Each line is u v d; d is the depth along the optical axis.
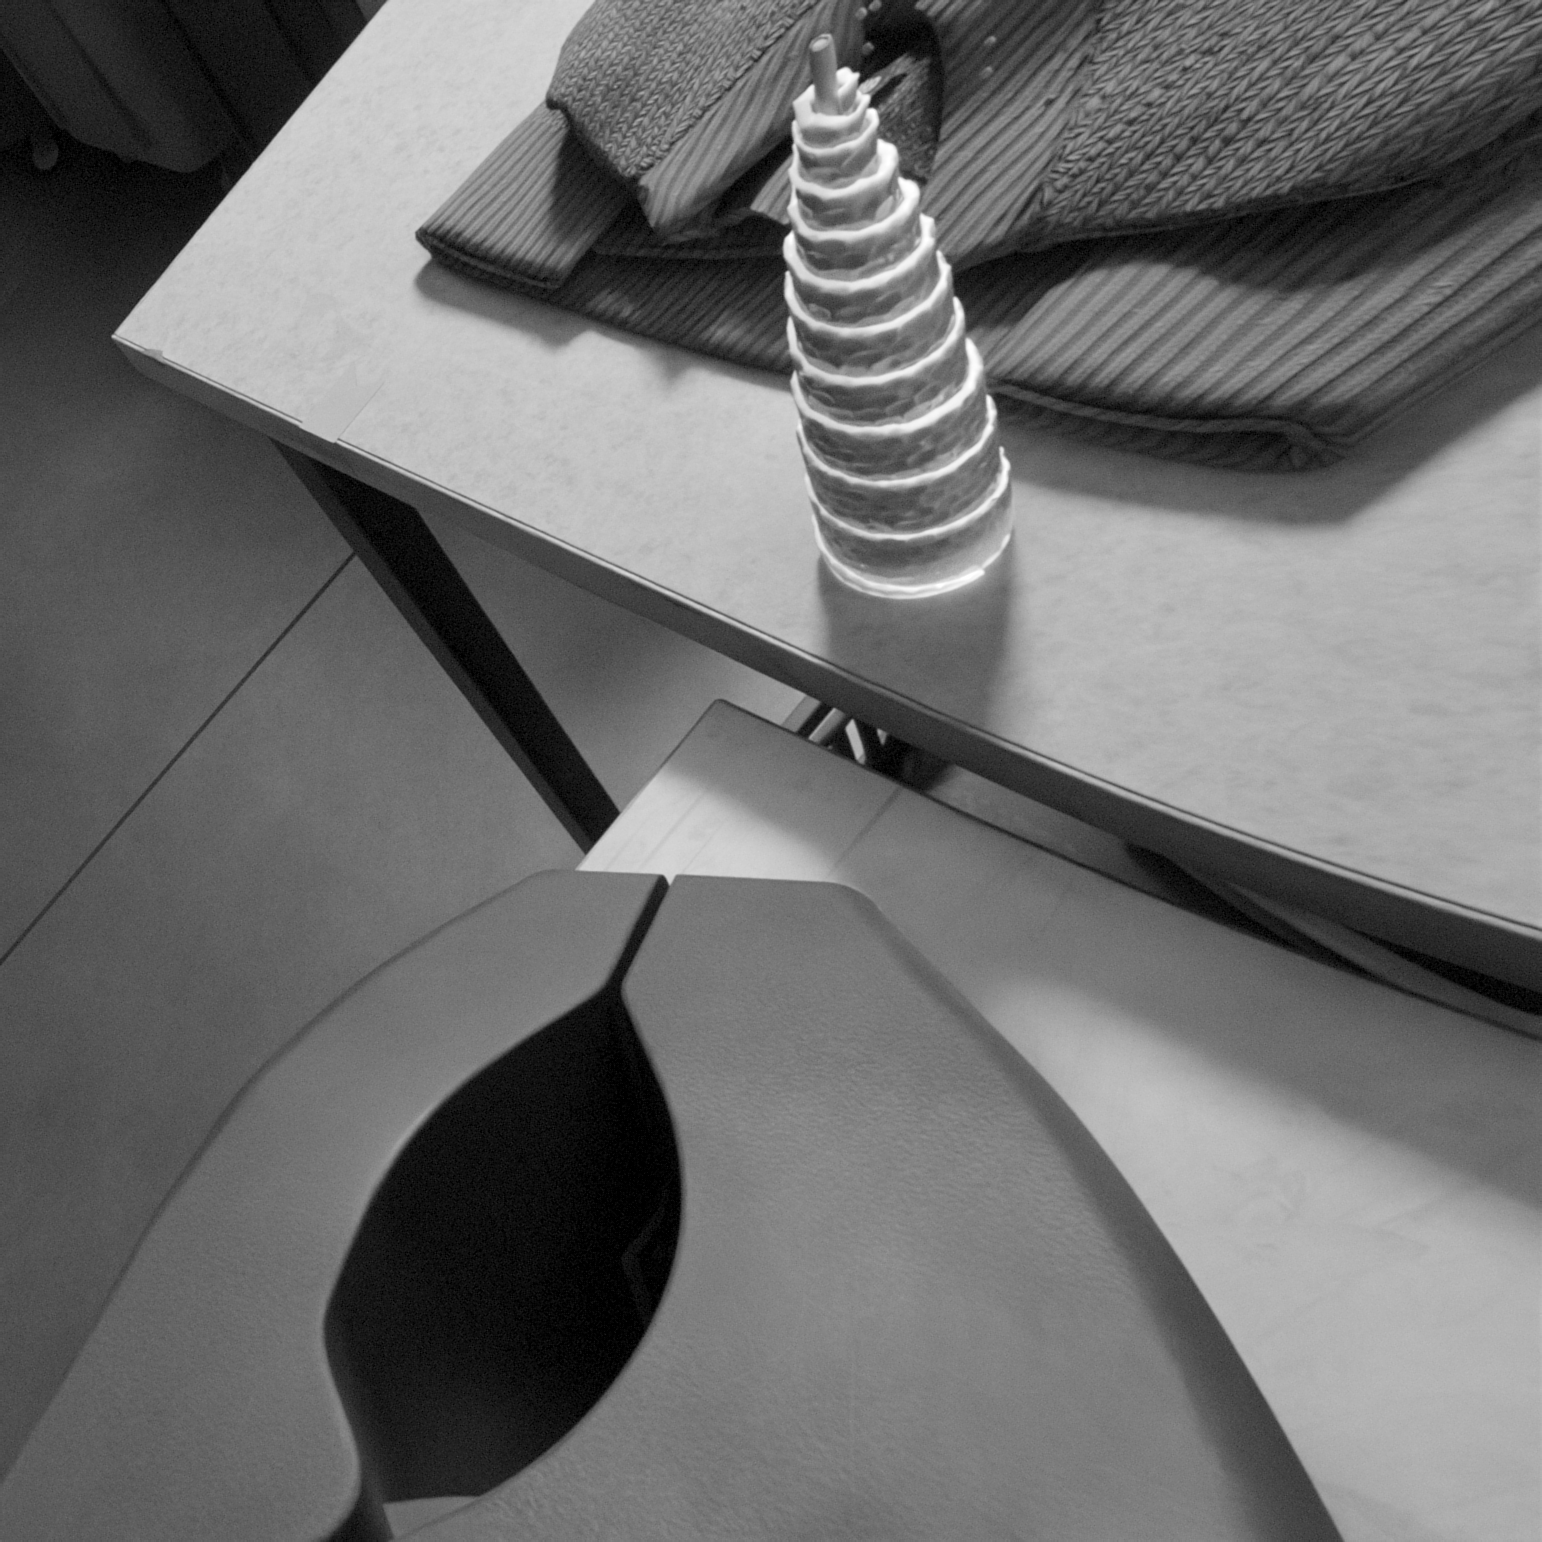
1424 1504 0.274
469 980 0.126
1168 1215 0.296
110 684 1.520
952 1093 0.098
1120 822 0.313
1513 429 0.307
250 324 0.534
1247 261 0.330
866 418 0.298
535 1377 0.124
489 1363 0.119
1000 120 0.367
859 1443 0.078
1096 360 0.334
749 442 0.388
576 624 1.224
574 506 0.411
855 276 0.271
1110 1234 0.086
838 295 0.274
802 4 0.398
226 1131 0.114
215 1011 1.251
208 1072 1.227
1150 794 0.300
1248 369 0.317
